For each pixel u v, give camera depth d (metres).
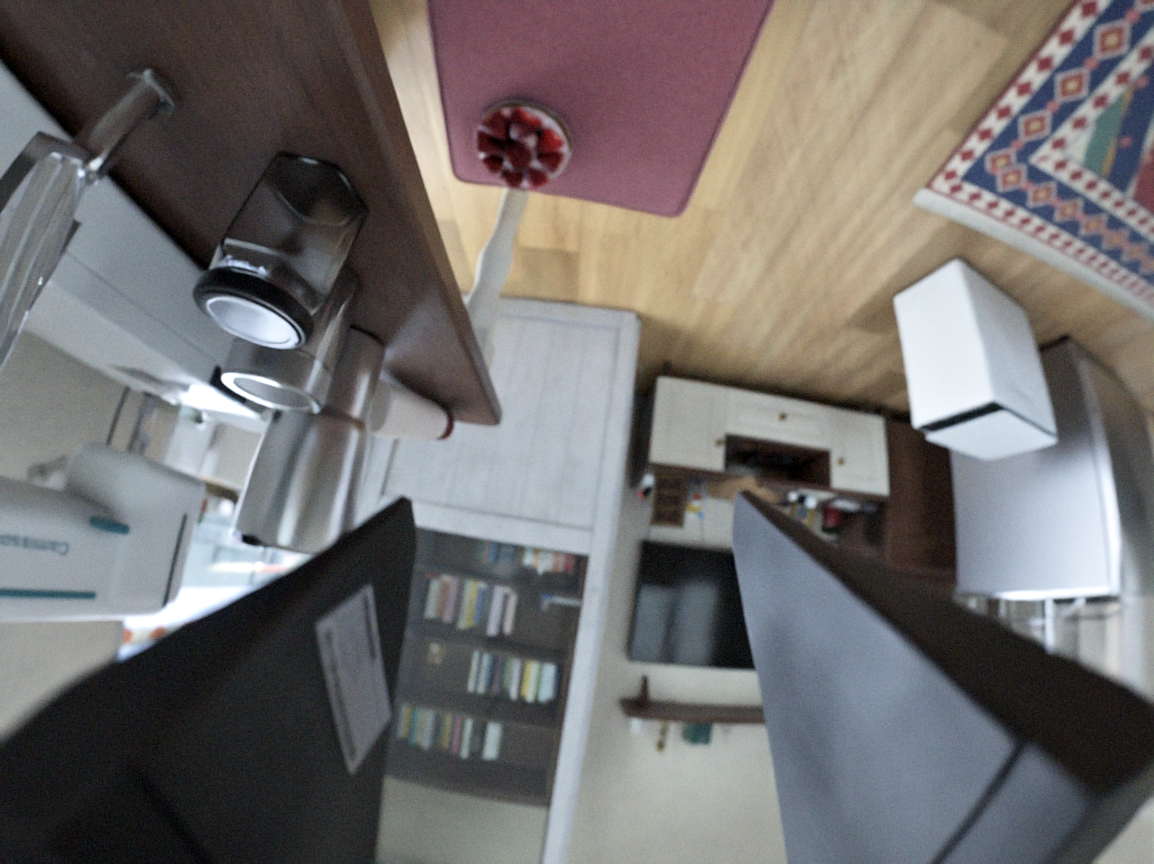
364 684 0.063
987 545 1.256
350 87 0.139
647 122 0.408
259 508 0.276
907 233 0.937
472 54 0.352
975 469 1.374
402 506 0.085
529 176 0.469
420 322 0.328
